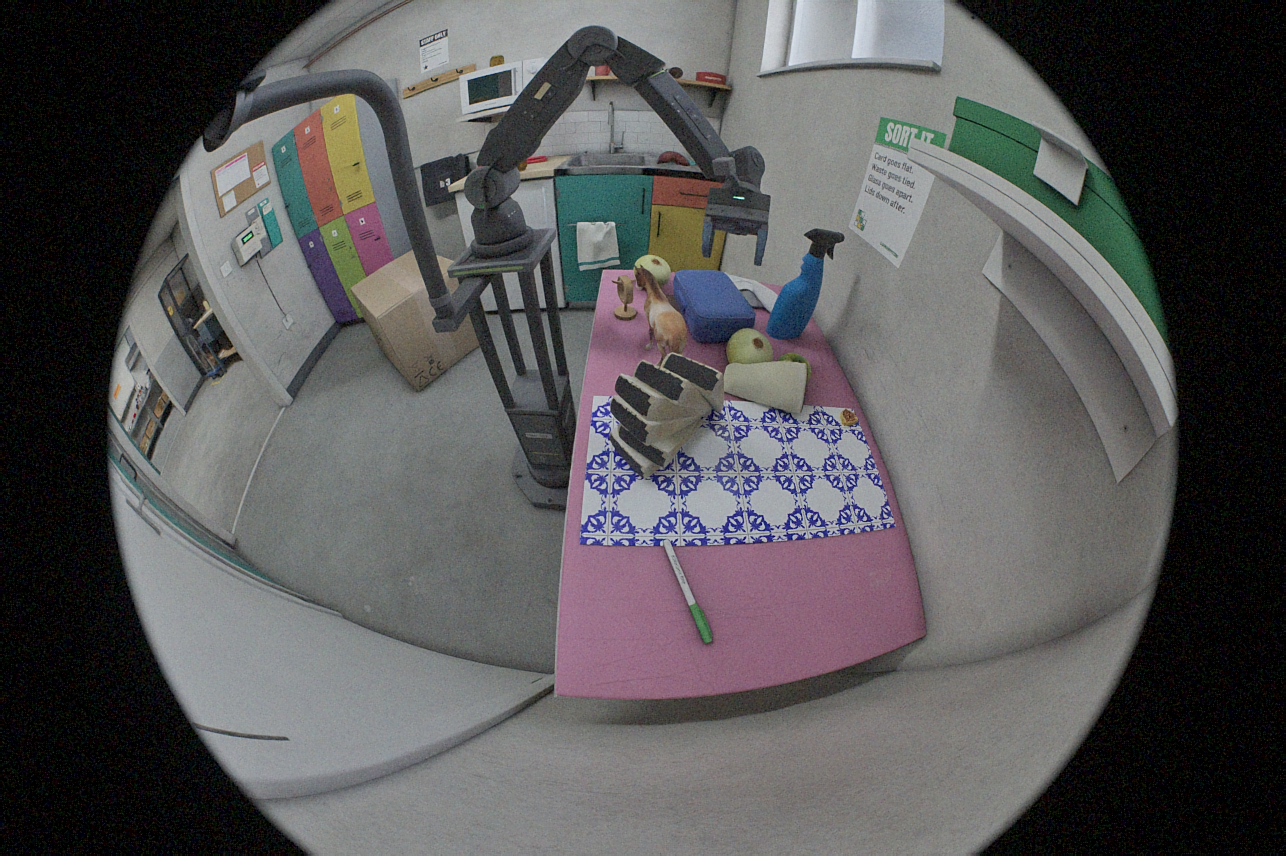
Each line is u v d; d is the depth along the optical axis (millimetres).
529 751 217
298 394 1476
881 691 292
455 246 1957
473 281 522
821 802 93
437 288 408
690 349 648
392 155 220
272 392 1273
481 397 1506
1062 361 139
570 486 466
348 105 562
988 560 251
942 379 368
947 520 347
